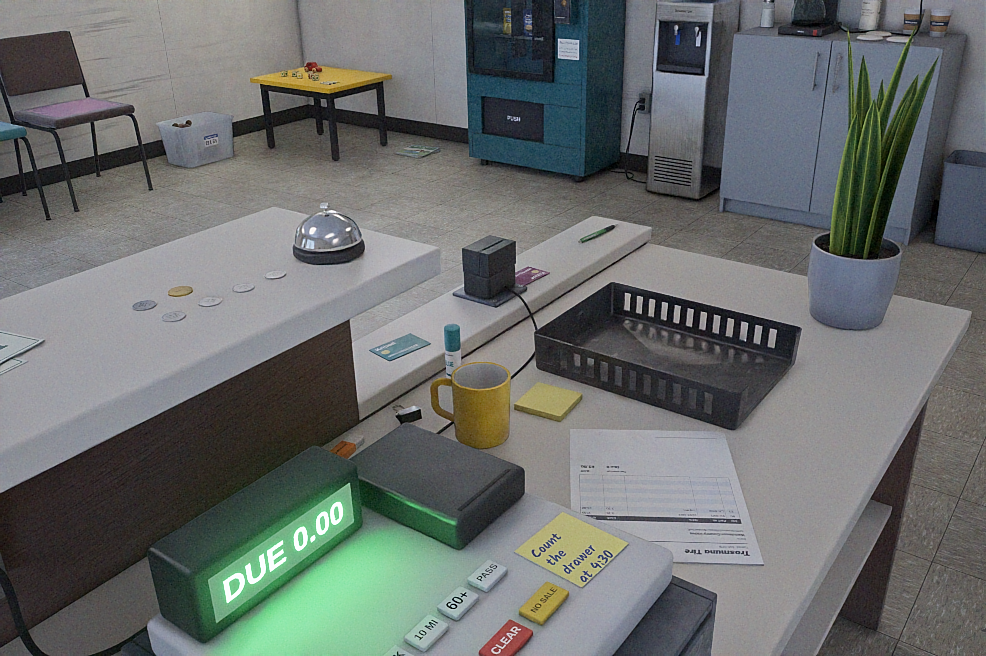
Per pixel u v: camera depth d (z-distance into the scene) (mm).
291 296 965
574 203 4698
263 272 1029
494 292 1615
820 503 1120
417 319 1560
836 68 3903
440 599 779
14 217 4653
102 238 4335
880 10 4169
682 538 1059
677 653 775
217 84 5951
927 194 4150
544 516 880
